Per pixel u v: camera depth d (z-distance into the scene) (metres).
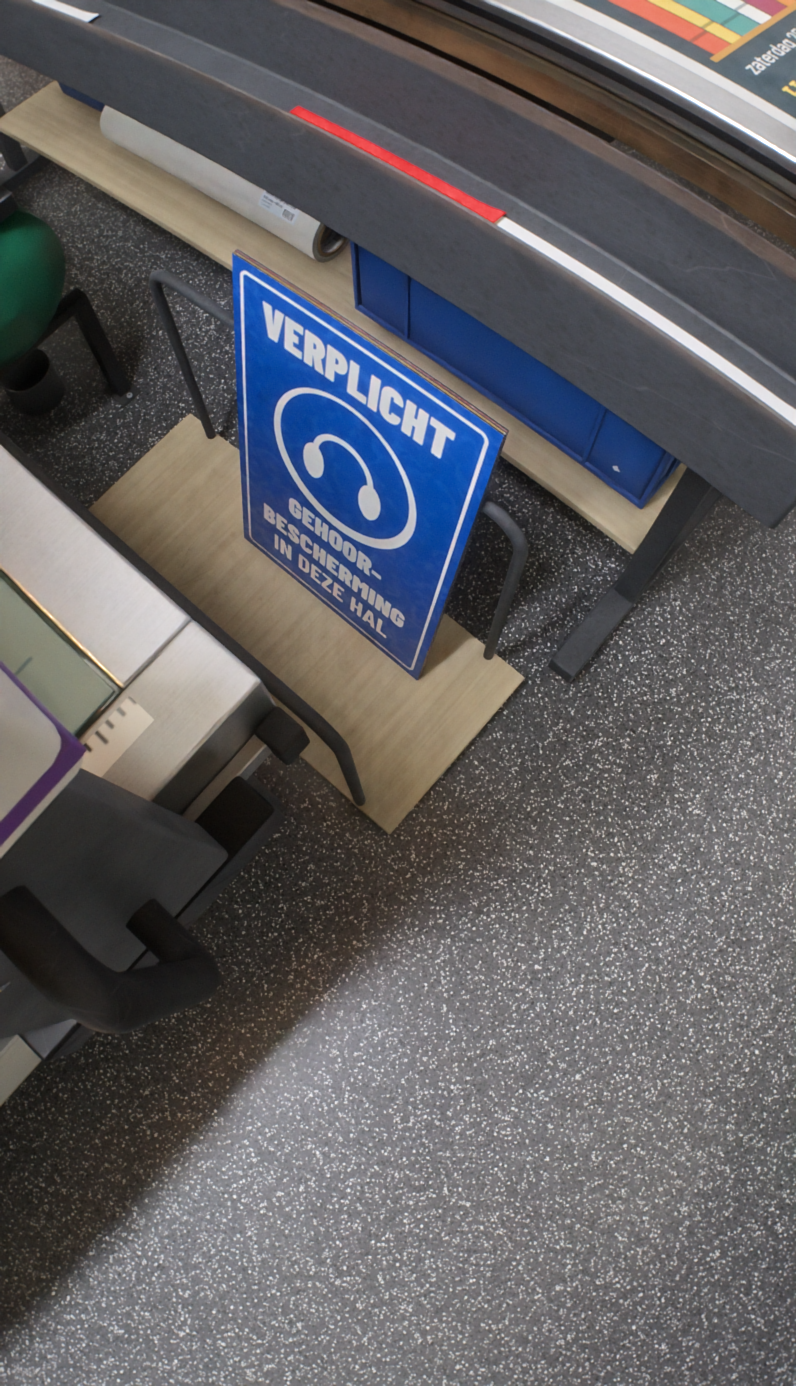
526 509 1.506
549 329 0.692
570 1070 1.241
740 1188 1.178
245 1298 1.141
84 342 1.628
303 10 0.746
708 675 1.416
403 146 0.822
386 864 1.335
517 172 0.764
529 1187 1.190
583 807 1.357
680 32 0.658
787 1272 1.133
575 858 1.334
